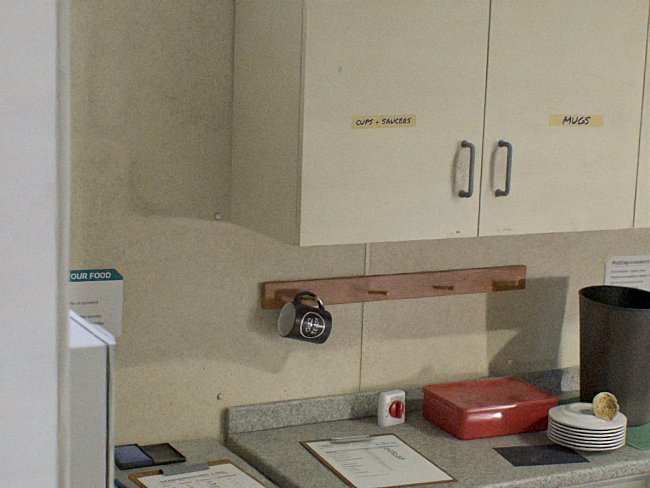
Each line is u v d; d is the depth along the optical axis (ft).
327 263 9.707
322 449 9.182
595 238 10.877
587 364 10.019
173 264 9.126
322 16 8.113
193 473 8.604
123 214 8.891
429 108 8.592
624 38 9.259
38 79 3.179
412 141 8.573
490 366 10.585
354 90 8.306
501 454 9.246
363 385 10.026
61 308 3.324
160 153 8.943
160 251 9.064
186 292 9.208
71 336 4.233
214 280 9.295
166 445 9.160
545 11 8.900
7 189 3.188
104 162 8.767
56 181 3.243
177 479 8.482
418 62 8.494
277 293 9.474
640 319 9.660
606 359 9.843
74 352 4.102
